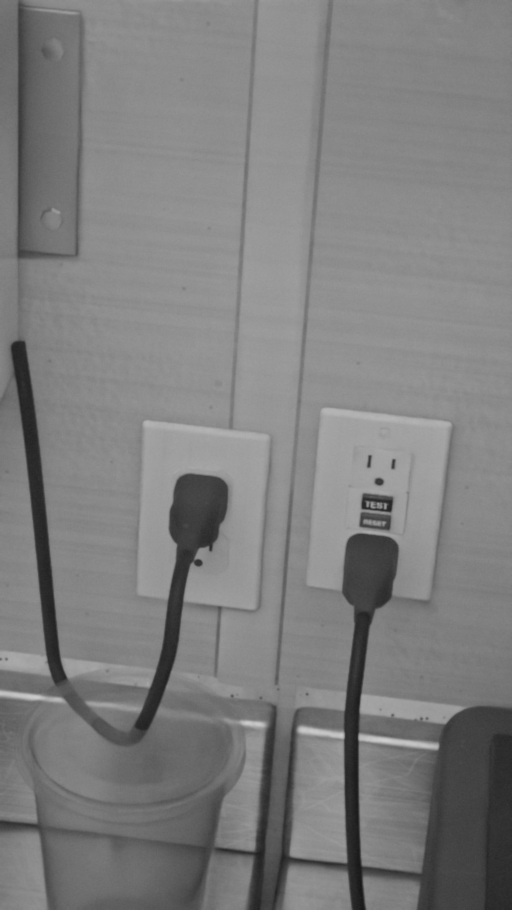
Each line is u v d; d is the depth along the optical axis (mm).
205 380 1099
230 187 1041
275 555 1147
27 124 1028
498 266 1045
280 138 1021
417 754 1171
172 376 1100
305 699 1192
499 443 1096
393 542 1115
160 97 1021
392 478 1101
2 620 1195
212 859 1221
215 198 1045
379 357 1079
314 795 1195
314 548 1132
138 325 1087
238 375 1093
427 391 1086
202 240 1058
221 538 1133
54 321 1092
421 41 991
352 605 1098
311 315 1072
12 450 1135
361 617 1067
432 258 1047
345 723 1061
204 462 1113
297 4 986
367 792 1189
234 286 1069
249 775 1194
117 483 1138
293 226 1045
